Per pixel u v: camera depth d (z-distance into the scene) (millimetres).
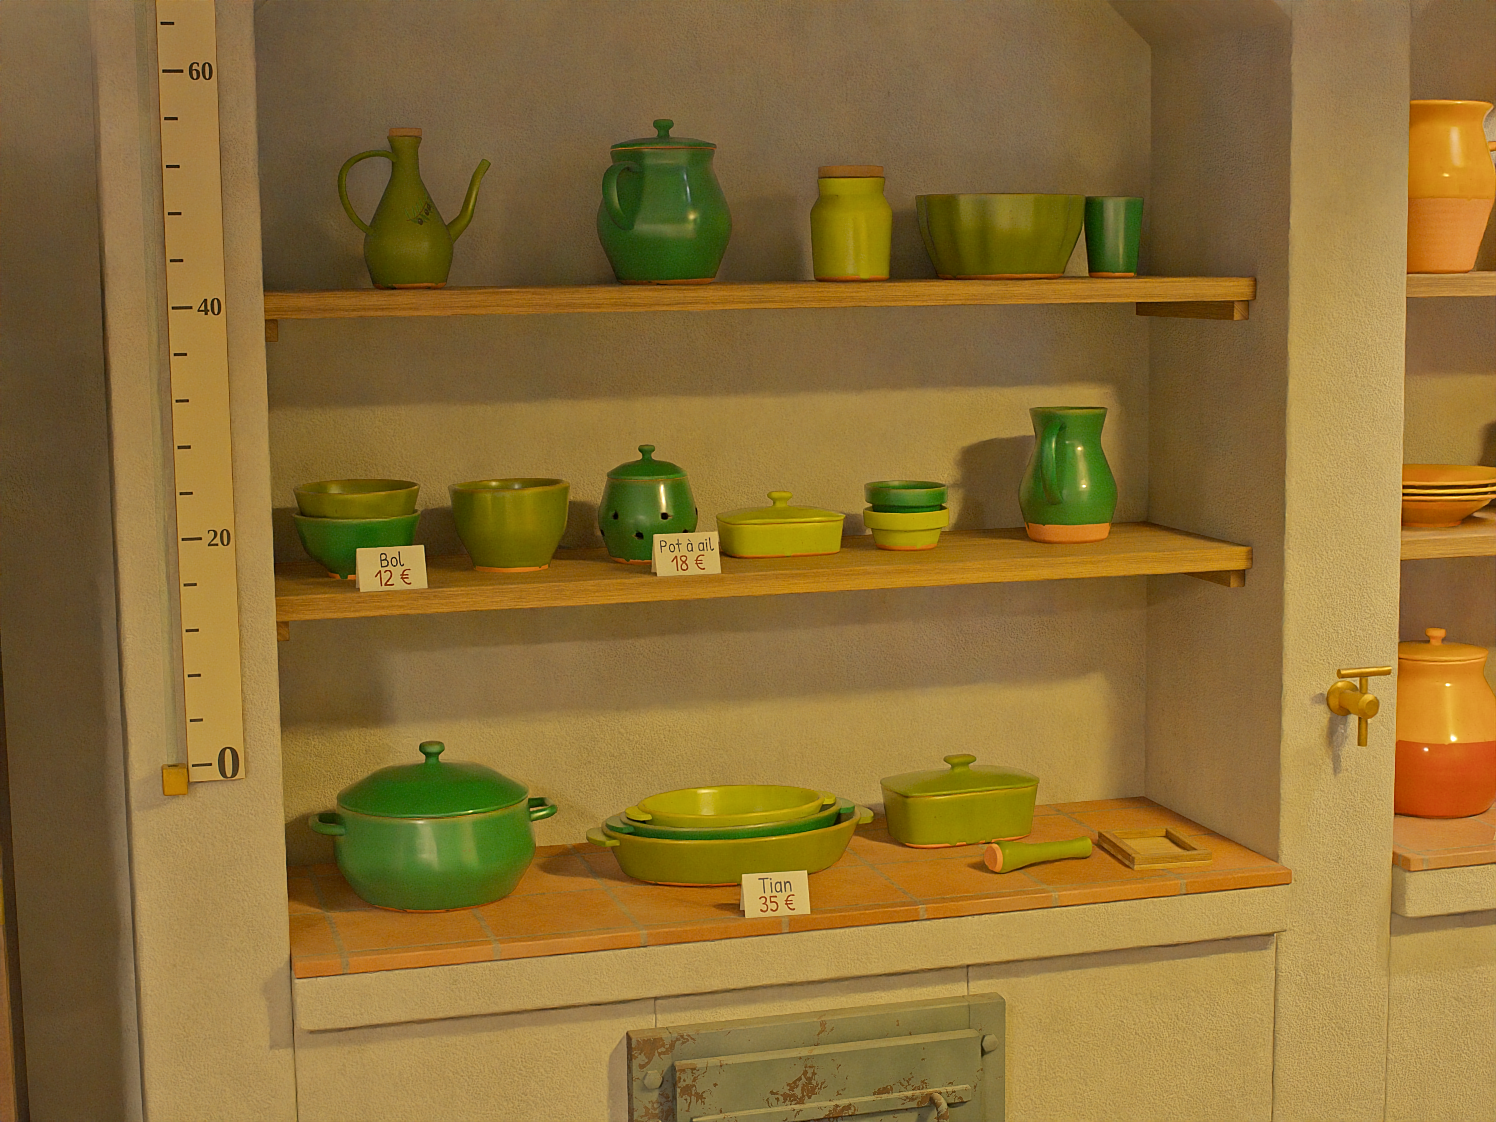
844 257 2798
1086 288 2778
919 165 3016
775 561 2801
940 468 3076
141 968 2492
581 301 2613
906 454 3060
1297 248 2760
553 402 2923
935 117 3014
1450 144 2978
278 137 2790
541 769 2977
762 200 2965
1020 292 2756
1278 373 2802
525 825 2726
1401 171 2786
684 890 2770
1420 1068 2955
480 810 2665
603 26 2882
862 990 2728
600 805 3004
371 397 2860
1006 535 3026
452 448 2895
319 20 2787
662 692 3009
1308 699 2839
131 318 2404
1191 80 2979
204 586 2446
